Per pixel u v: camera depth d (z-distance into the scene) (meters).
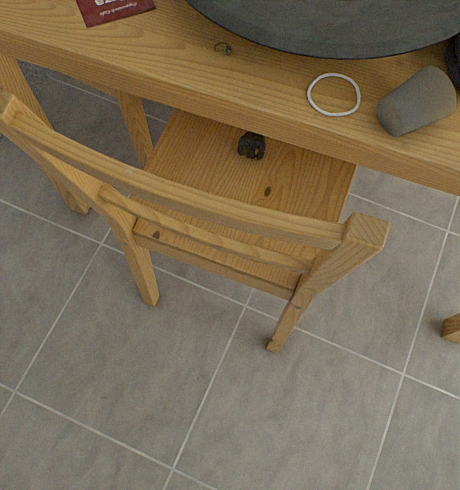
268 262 0.650
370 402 1.187
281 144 0.923
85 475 1.121
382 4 0.607
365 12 0.599
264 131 0.692
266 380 1.203
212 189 0.887
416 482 1.125
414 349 1.235
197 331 1.244
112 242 1.328
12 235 1.332
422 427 1.168
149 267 1.070
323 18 0.590
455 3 0.584
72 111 1.479
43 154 0.501
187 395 1.188
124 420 1.165
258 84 0.617
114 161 0.416
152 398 1.184
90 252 1.317
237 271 0.845
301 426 1.166
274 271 0.832
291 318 0.937
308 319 1.259
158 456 1.138
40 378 1.197
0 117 0.419
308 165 0.908
